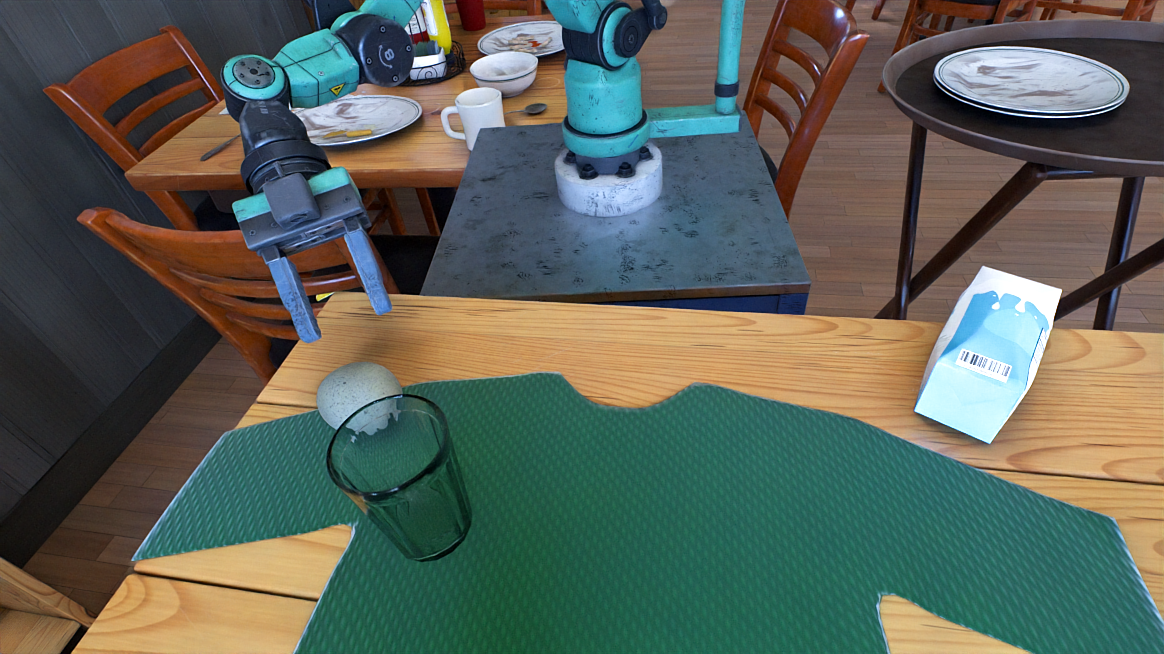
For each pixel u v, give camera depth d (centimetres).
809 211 220.1
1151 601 35.0
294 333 104.7
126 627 39.2
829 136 260.6
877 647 34.6
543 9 435.8
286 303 39.5
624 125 71.6
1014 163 232.5
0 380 134.0
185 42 163.4
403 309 60.8
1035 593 36.0
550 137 95.0
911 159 118.7
